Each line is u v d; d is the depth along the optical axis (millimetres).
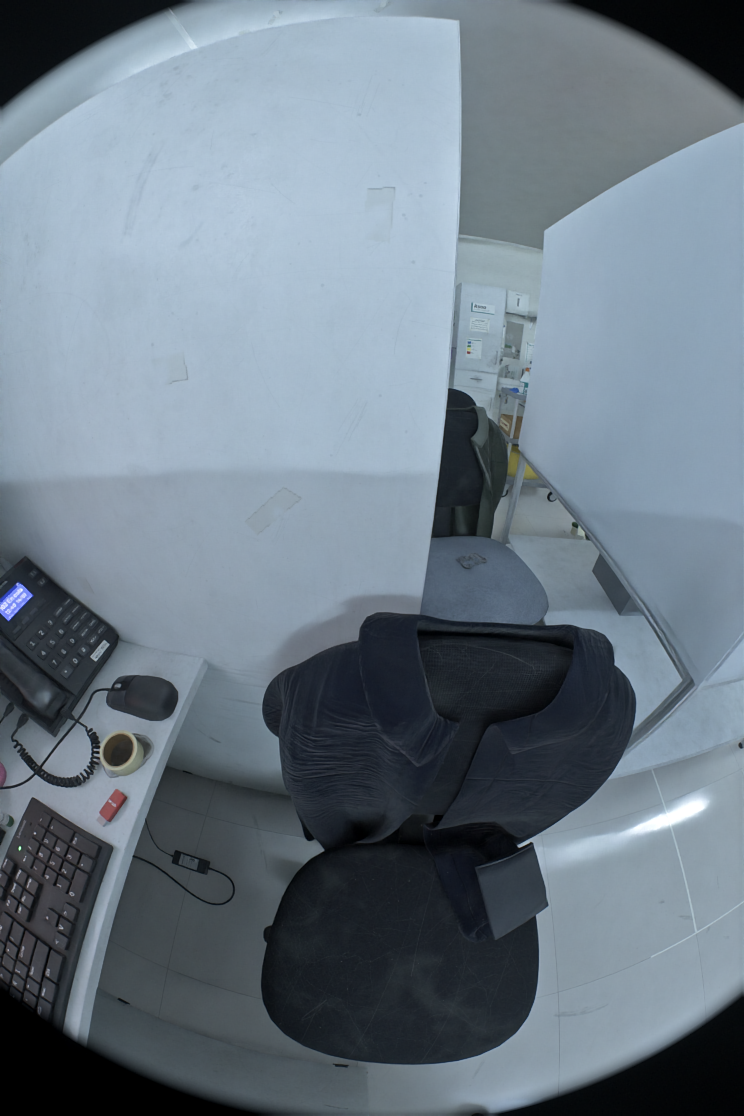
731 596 364
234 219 159
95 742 289
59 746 277
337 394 238
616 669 250
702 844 530
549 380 1103
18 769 226
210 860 642
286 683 297
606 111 446
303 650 408
